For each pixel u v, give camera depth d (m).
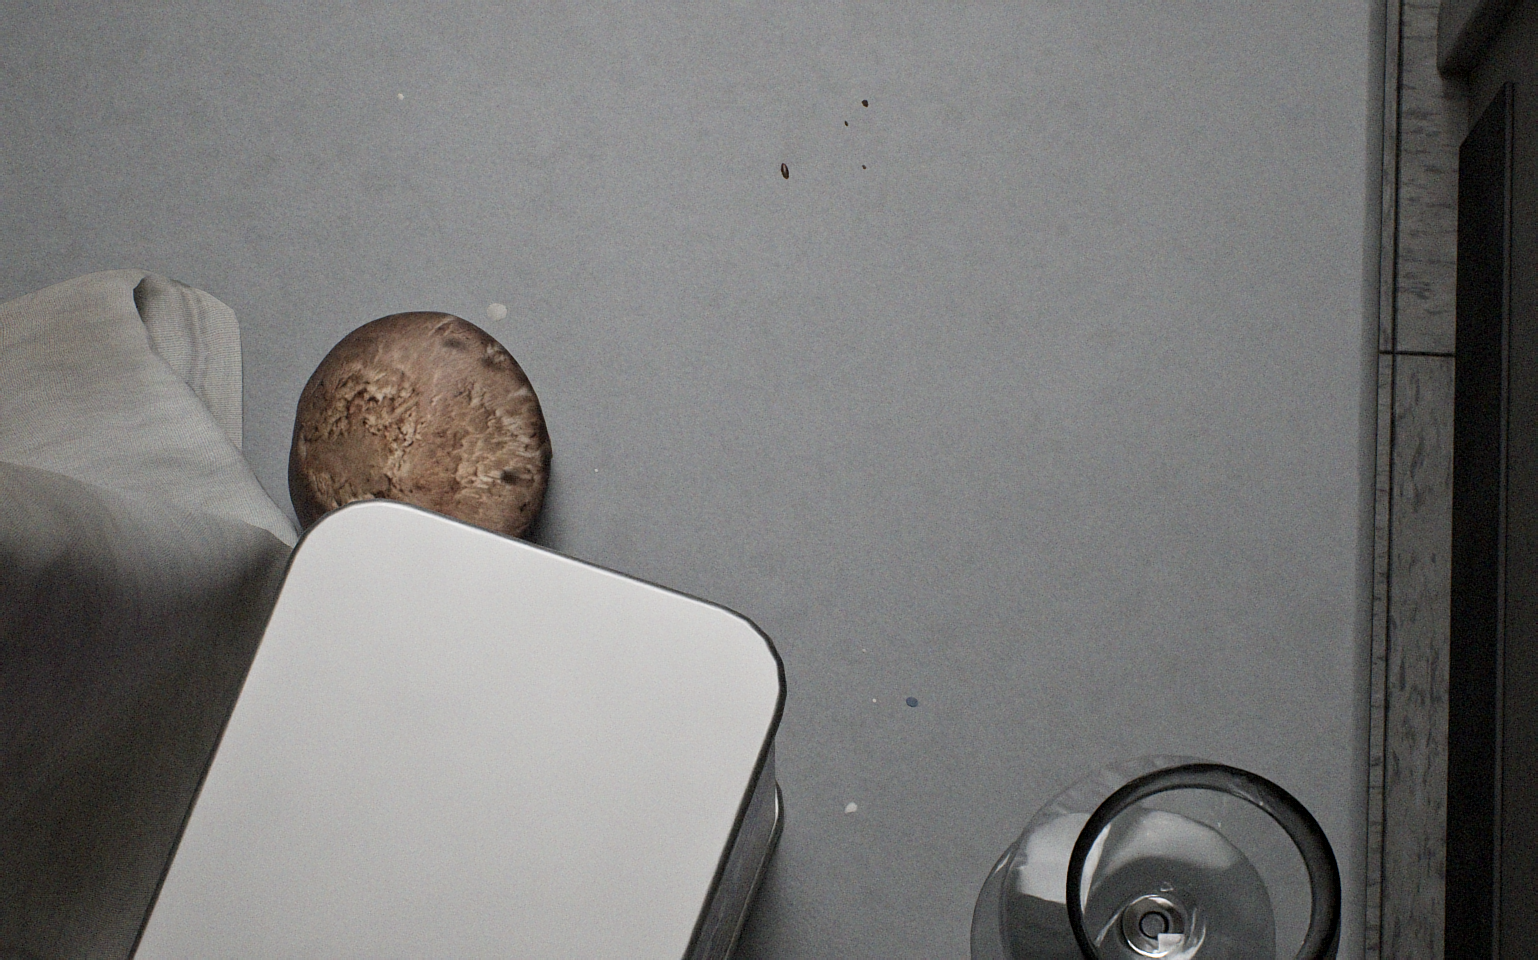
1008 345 0.610
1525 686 1.364
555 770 0.424
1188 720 0.597
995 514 0.604
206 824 0.423
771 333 0.611
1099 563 0.603
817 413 0.608
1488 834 1.400
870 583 0.602
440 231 0.614
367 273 0.613
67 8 0.622
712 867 0.422
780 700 0.426
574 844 0.422
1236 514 0.604
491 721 0.425
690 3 0.622
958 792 0.595
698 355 0.610
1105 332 0.610
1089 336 0.610
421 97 0.619
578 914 0.421
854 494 0.605
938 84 0.619
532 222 0.614
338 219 0.615
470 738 0.425
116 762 0.572
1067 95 0.618
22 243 0.614
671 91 0.619
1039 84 0.619
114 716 0.549
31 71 0.620
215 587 0.541
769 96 0.619
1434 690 1.503
